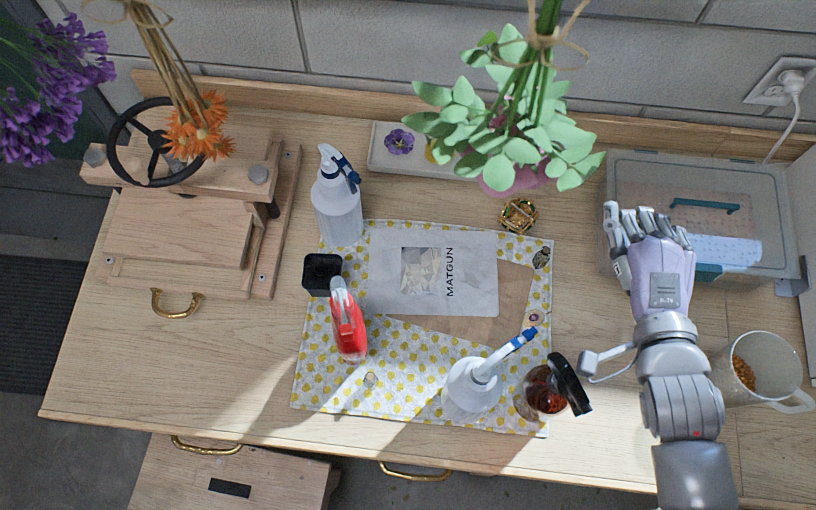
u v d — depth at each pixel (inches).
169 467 52.35
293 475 52.09
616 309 41.34
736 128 43.60
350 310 32.11
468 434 38.24
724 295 41.80
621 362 39.96
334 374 39.51
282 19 39.21
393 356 39.95
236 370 39.78
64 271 79.97
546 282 41.90
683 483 23.48
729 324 40.93
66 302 78.34
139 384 39.44
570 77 41.08
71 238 81.94
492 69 24.07
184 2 38.84
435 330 40.55
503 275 42.05
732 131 43.50
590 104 43.45
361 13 37.92
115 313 41.26
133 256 38.79
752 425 38.43
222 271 40.77
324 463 52.46
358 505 69.33
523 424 38.30
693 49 37.44
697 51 37.55
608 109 43.73
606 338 40.57
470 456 37.74
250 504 51.22
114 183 38.48
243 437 38.16
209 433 38.25
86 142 69.69
